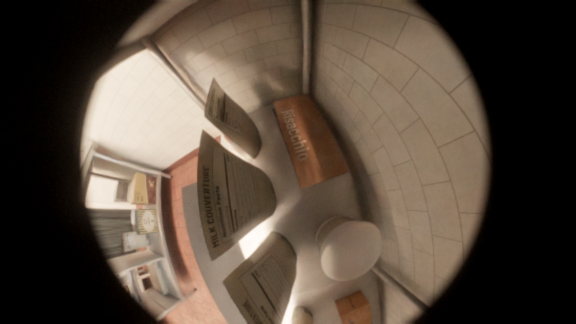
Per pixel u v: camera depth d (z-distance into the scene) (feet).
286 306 0.427
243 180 0.886
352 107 1.107
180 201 2.423
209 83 1.224
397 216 0.712
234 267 1.708
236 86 1.518
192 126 1.823
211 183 0.596
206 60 0.866
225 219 0.583
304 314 0.642
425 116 0.313
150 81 0.574
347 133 1.456
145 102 0.731
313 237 1.303
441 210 0.243
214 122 0.798
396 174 0.719
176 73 0.687
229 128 1.003
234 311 1.094
